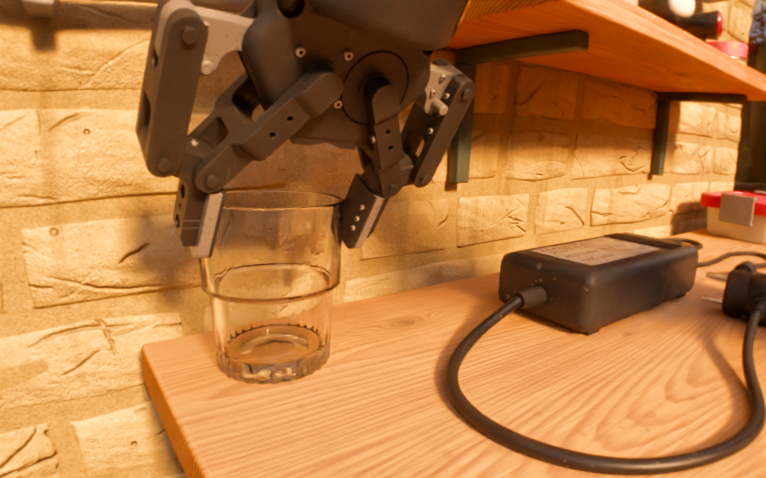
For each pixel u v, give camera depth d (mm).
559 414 219
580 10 265
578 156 541
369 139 226
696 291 410
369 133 209
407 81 200
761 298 308
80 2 246
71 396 283
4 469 265
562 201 539
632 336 310
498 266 495
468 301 369
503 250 500
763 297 308
